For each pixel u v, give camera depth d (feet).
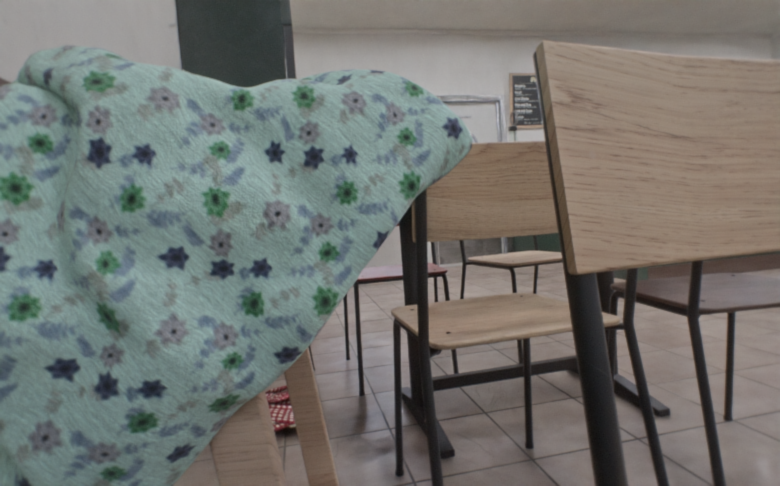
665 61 1.246
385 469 4.339
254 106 0.979
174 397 0.899
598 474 1.050
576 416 5.137
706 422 3.141
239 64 8.771
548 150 1.125
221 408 0.986
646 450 4.344
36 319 0.841
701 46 22.098
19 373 0.850
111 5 5.247
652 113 1.202
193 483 4.337
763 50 22.860
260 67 8.853
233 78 8.760
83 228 0.856
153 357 0.865
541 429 4.898
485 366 6.989
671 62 1.254
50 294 0.858
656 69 1.229
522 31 19.977
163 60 7.350
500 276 16.110
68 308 0.861
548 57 1.099
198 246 0.916
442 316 3.581
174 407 0.910
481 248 20.404
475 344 2.867
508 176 2.715
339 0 16.053
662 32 21.446
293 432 5.244
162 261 0.892
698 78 1.277
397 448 4.170
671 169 1.202
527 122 20.312
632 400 5.323
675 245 1.172
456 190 2.680
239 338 0.960
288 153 0.993
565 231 1.078
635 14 19.136
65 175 0.909
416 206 2.640
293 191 0.989
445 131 1.049
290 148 0.993
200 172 0.916
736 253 1.242
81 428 0.867
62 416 0.868
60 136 0.919
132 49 5.857
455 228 2.727
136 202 0.862
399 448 4.166
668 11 19.073
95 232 0.861
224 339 0.939
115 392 0.862
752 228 1.267
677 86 1.250
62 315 0.855
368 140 1.015
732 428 4.634
